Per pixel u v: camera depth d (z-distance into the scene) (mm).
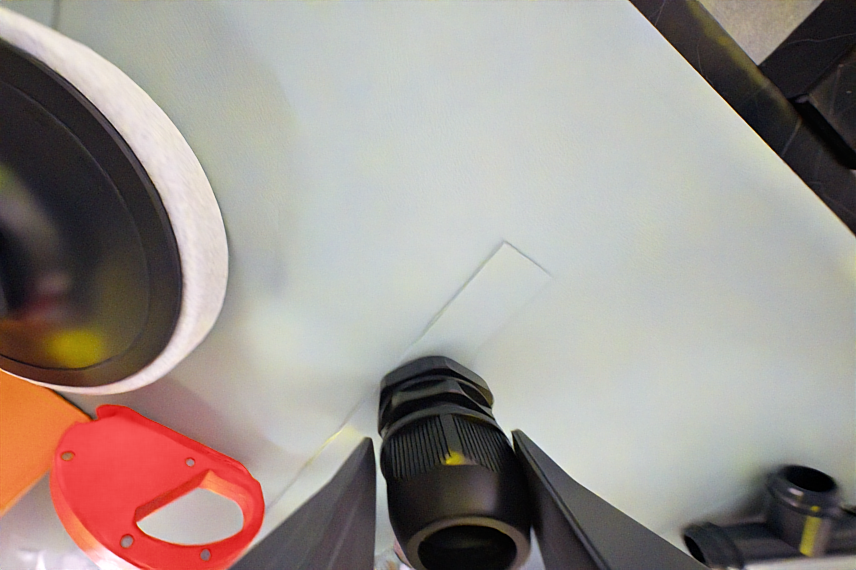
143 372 122
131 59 98
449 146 101
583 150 99
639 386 133
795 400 130
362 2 88
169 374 151
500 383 138
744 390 130
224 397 155
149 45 96
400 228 113
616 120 95
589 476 158
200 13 92
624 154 98
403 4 87
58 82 79
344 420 155
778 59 167
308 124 101
